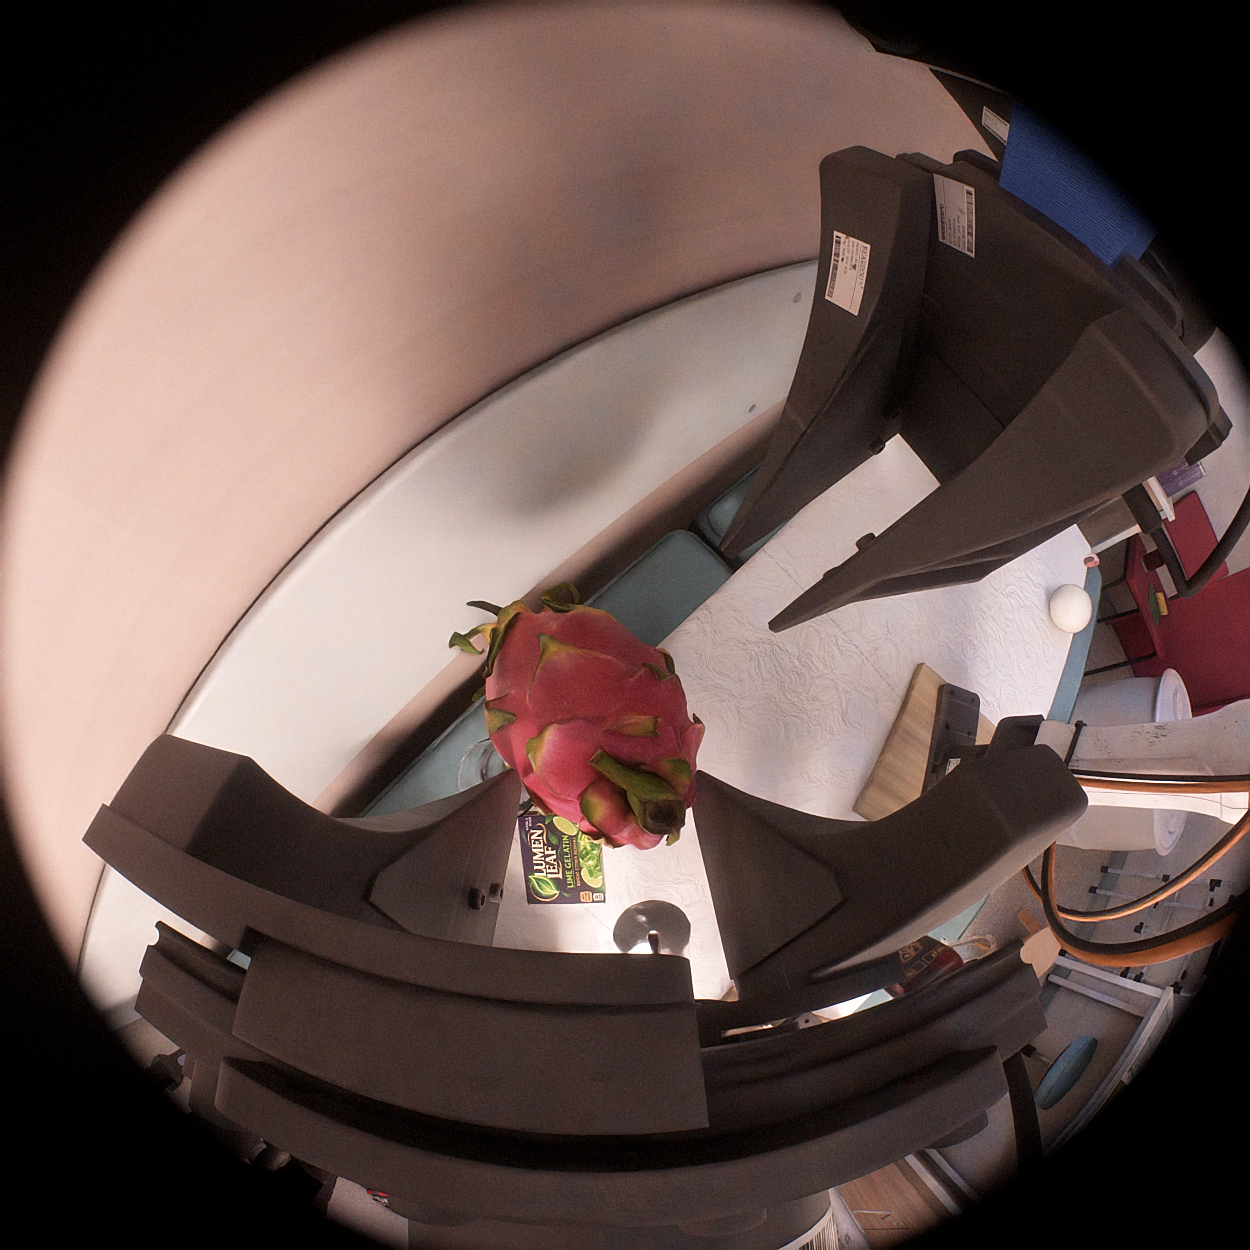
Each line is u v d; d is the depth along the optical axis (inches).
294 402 3.58
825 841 2.18
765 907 2.82
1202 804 2.90
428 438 5.94
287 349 2.94
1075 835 23.10
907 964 7.98
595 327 6.65
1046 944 28.77
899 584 4.48
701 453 15.01
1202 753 3.11
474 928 3.12
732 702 15.50
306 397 3.68
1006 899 38.24
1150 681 19.01
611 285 5.89
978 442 3.02
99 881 2.93
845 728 15.51
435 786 14.02
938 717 15.04
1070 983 27.99
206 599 4.17
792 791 14.82
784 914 2.49
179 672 4.26
